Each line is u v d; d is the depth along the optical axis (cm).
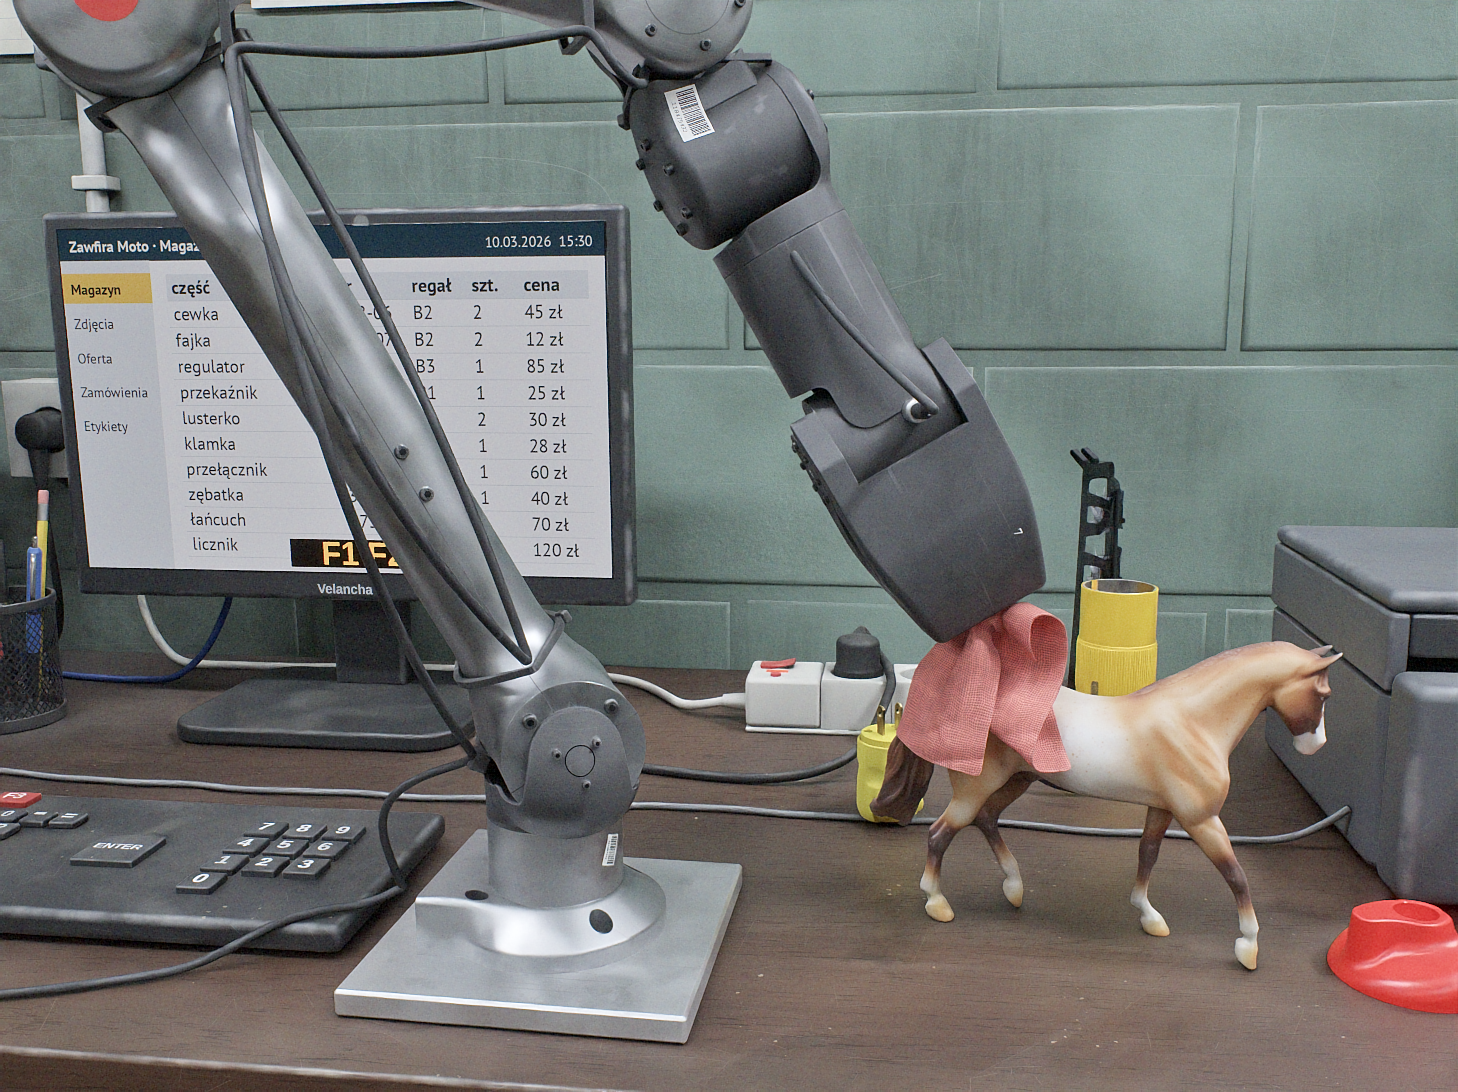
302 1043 55.6
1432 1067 53.4
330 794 84.1
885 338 59.0
